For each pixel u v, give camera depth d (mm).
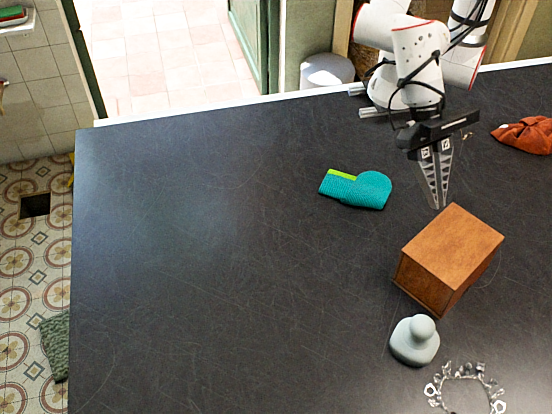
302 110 1473
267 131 1417
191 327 1047
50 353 1851
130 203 1253
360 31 1049
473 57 1259
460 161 1348
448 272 997
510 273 1131
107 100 2782
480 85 1552
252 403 951
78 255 1156
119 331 1040
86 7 3395
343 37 2409
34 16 1931
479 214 1236
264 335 1037
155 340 1028
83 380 975
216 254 1160
